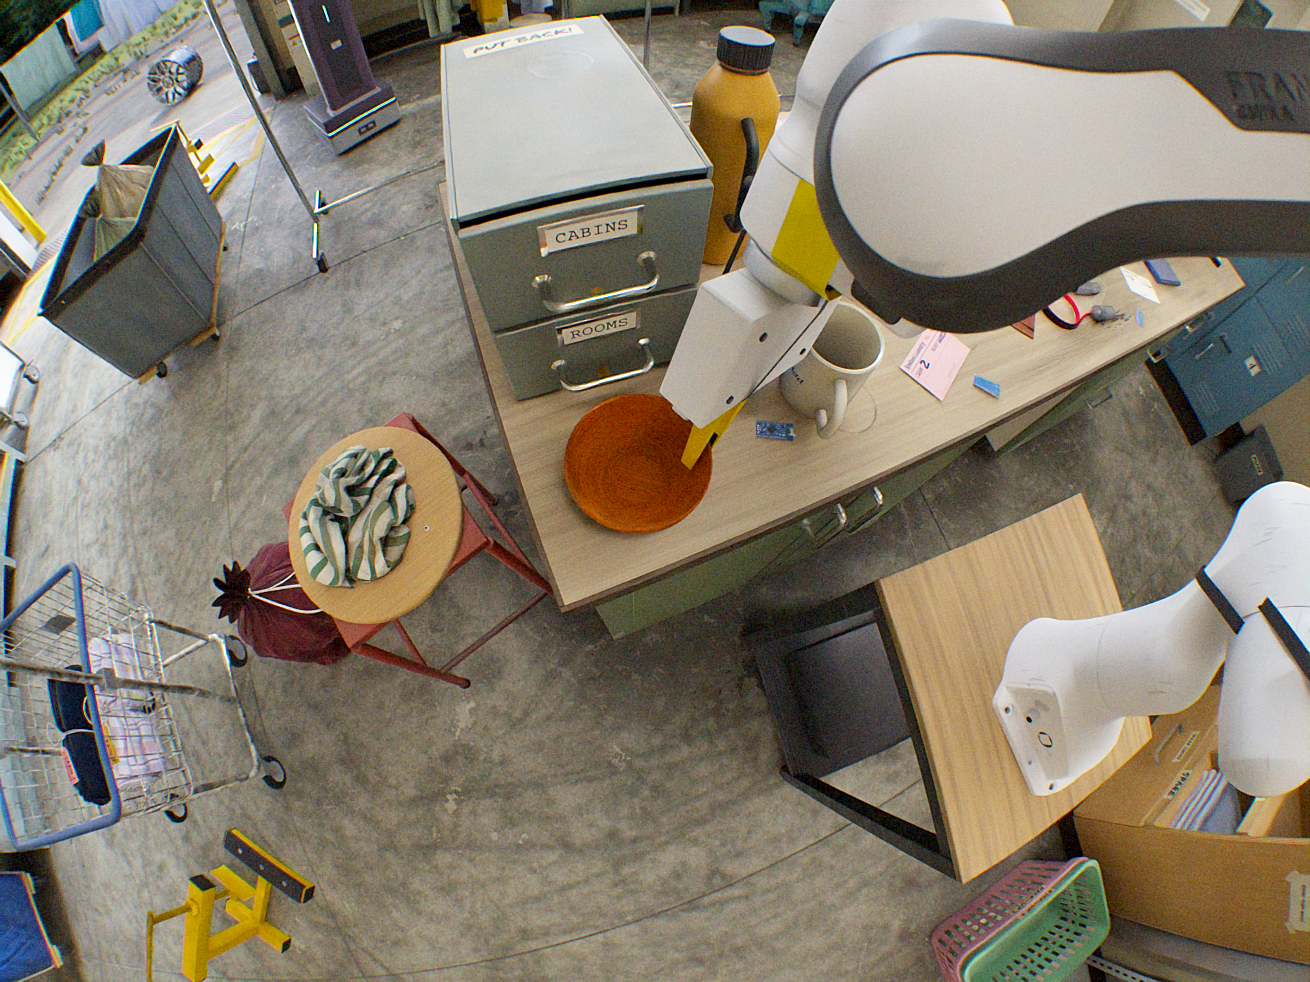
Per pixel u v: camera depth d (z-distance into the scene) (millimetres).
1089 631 412
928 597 539
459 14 2504
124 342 1190
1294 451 1246
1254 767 158
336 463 690
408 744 1164
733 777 1189
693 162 317
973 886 1059
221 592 1252
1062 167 88
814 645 1077
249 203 1888
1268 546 212
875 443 501
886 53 107
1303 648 150
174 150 1167
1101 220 88
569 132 326
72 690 660
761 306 273
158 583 1232
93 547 1237
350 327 1608
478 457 1459
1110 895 857
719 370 294
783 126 231
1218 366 1373
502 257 321
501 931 995
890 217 124
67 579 1173
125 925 718
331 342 1584
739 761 1205
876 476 488
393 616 682
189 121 2358
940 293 130
